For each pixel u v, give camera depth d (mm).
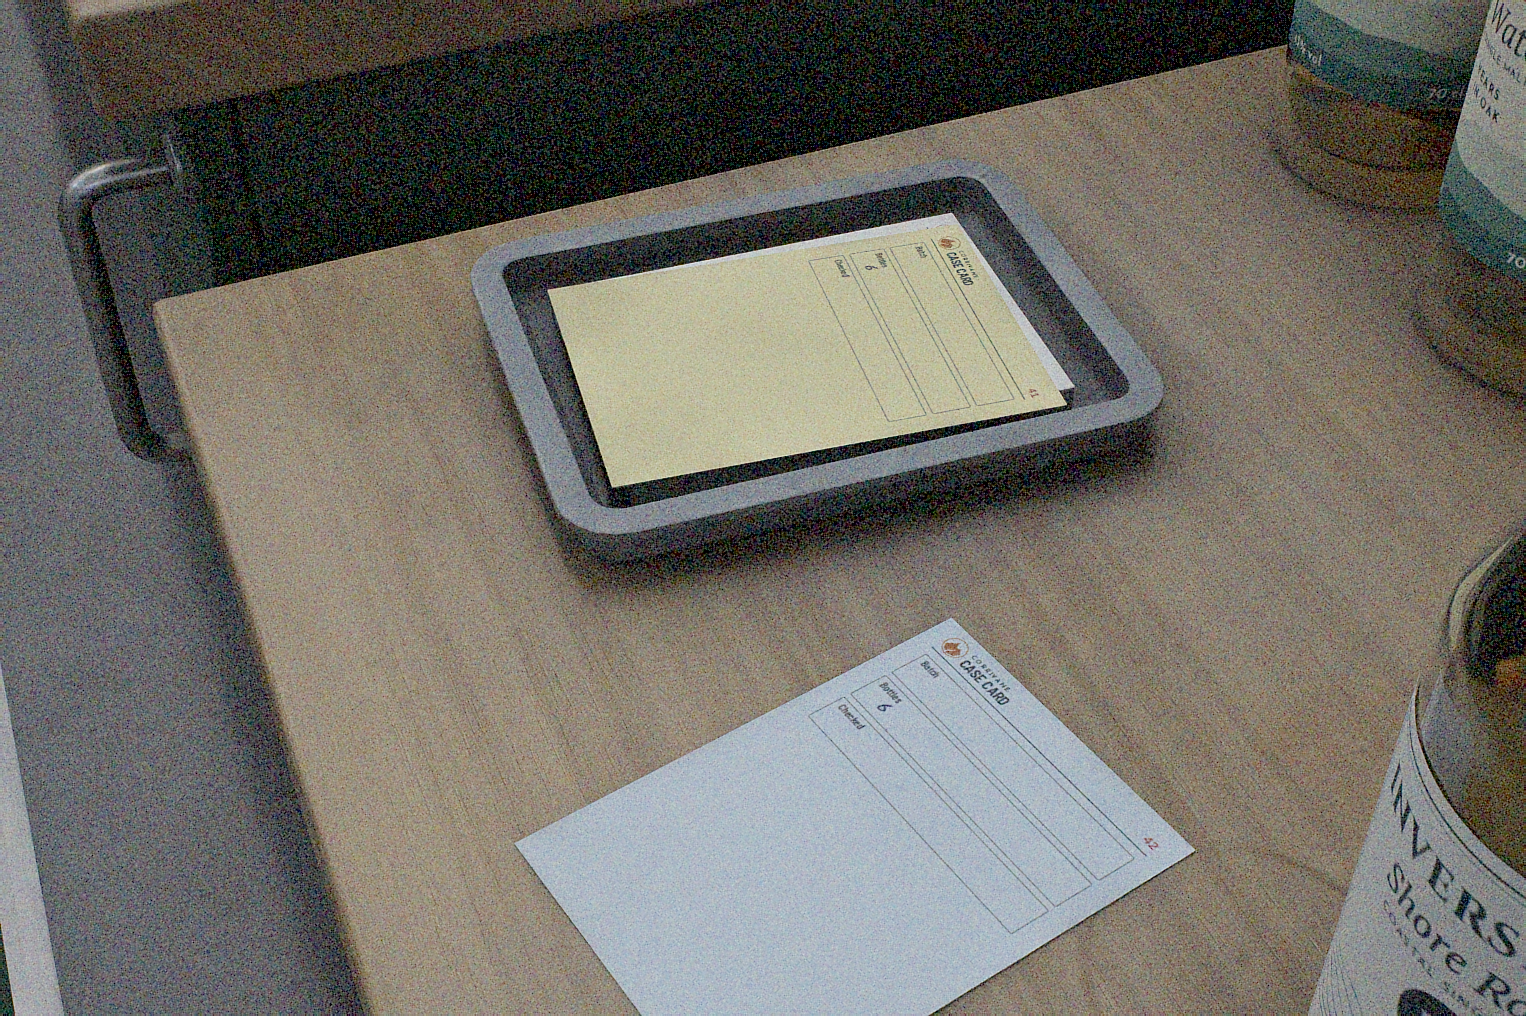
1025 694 522
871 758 506
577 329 608
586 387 588
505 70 705
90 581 1660
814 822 491
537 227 679
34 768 1513
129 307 1935
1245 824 492
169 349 631
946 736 512
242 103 674
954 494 580
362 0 656
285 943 1397
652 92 735
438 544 565
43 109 2199
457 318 641
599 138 738
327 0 651
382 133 702
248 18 645
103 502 1731
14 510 1723
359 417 605
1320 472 588
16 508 1725
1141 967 462
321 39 659
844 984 457
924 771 503
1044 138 720
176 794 1494
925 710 518
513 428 602
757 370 594
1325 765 506
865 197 658
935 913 472
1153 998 455
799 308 616
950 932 468
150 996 1365
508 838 489
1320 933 468
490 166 728
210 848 1458
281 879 1437
